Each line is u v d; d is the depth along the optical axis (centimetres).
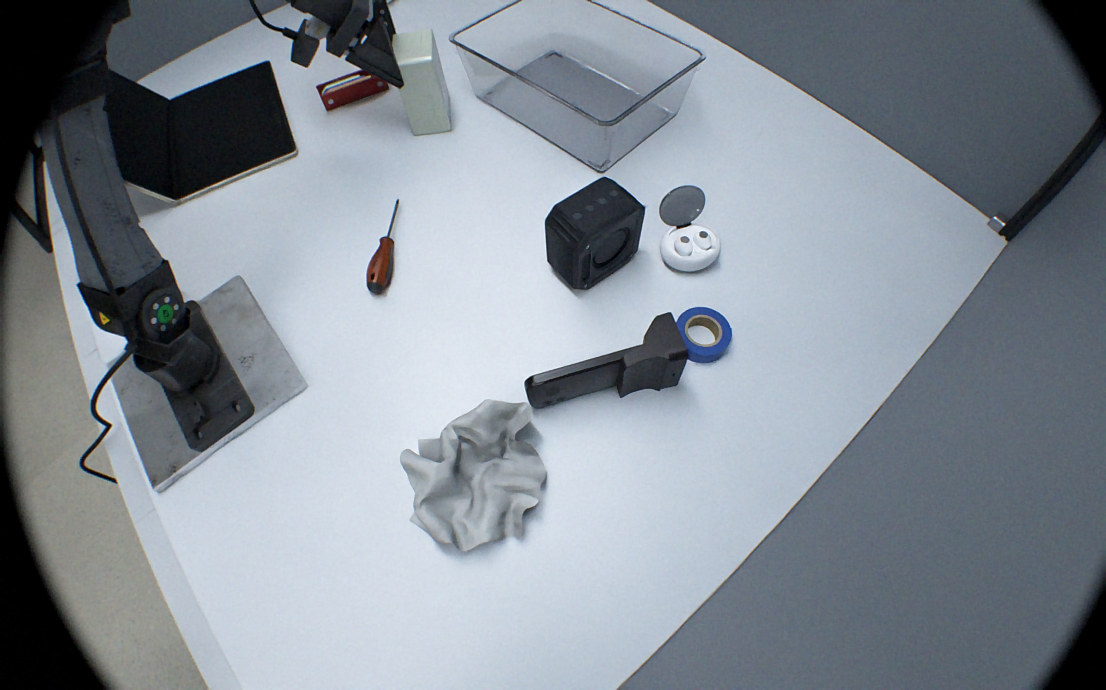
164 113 73.9
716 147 71.4
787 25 73.2
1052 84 49.4
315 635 42.4
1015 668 9.2
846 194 67.6
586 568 45.6
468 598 44.3
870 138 73.3
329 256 61.9
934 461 25.5
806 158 70.7
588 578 45.2
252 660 41.1
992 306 42.9
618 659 42.0
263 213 65.3
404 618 43.3
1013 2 47.2
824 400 53.4
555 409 52.7
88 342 56.3
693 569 45.5
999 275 51.7
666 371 49.0
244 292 57.9
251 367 53.4
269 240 63.1
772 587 31.5
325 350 55.7
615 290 59.7
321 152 70.7
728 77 79.4
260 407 51.2
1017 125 56.2
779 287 60.1
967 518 17.4
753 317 58.1
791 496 48.6
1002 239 64.6
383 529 46.9
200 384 51.3
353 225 64.2
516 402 53.0
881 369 55.1
